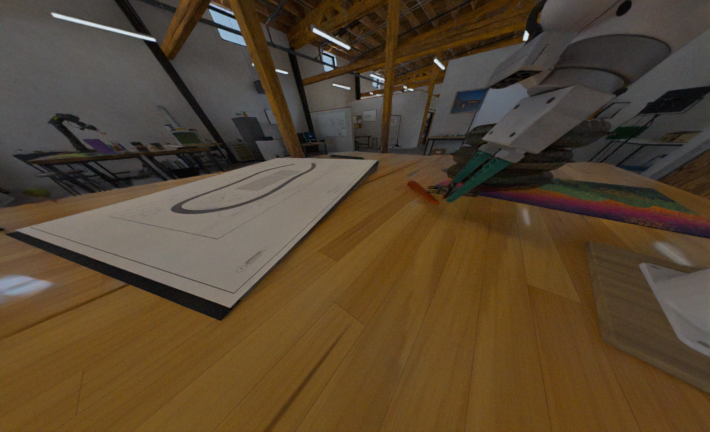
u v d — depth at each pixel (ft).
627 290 0.498
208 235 0.864
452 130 15.165
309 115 23.742
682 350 0.364
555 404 0.318
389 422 0.305
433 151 16.109
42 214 1.235
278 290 0.570
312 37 16.788
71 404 0.339
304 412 0.319
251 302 0.532
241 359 0.398
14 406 0.339
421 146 30.209
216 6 13.731
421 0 15.410
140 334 0.456
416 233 0.854
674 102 5.825
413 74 32.790
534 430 0.292
